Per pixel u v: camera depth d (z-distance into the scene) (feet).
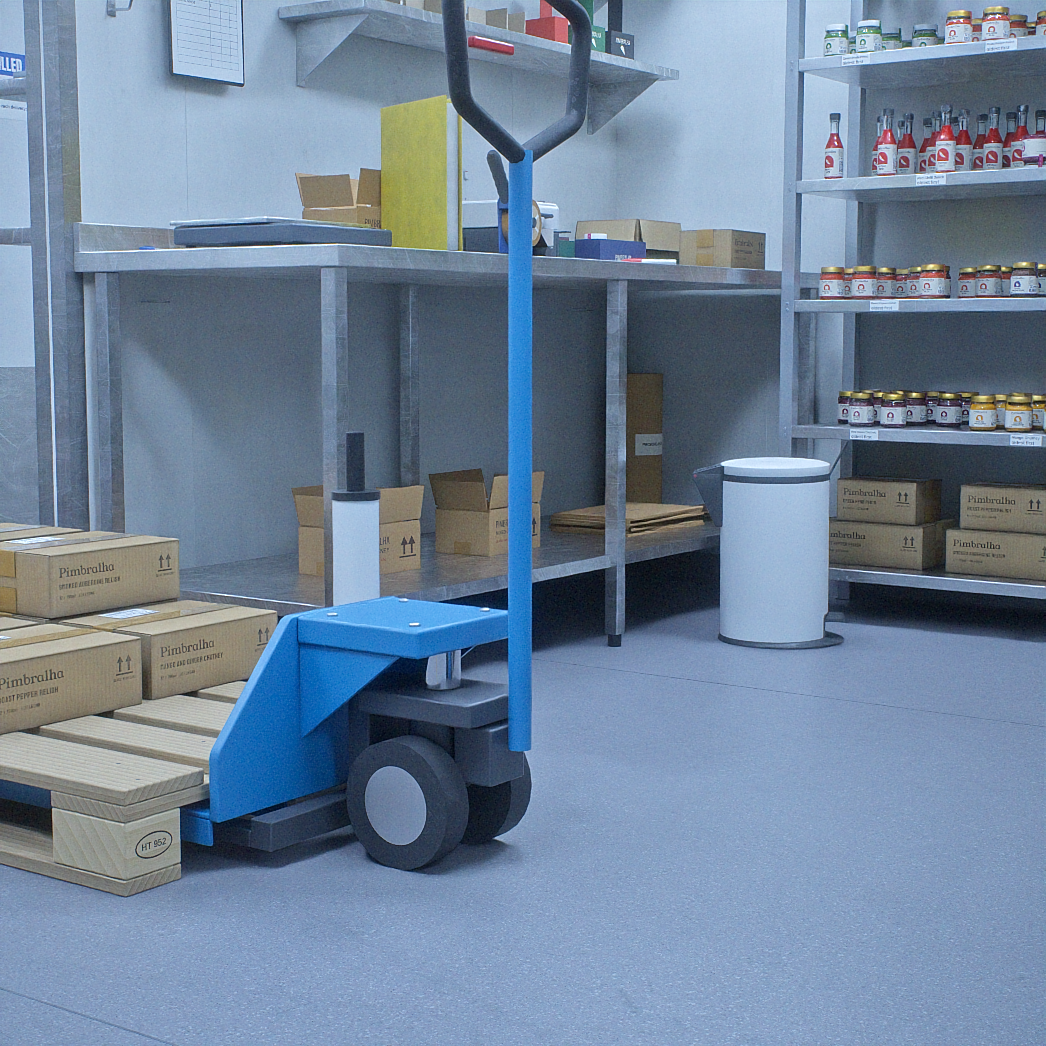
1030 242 15.077
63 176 11.830
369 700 8.161
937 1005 6.448
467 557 13.432
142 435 12.548
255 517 13.534
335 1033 6.177
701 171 16.834
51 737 8.776
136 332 12.443
